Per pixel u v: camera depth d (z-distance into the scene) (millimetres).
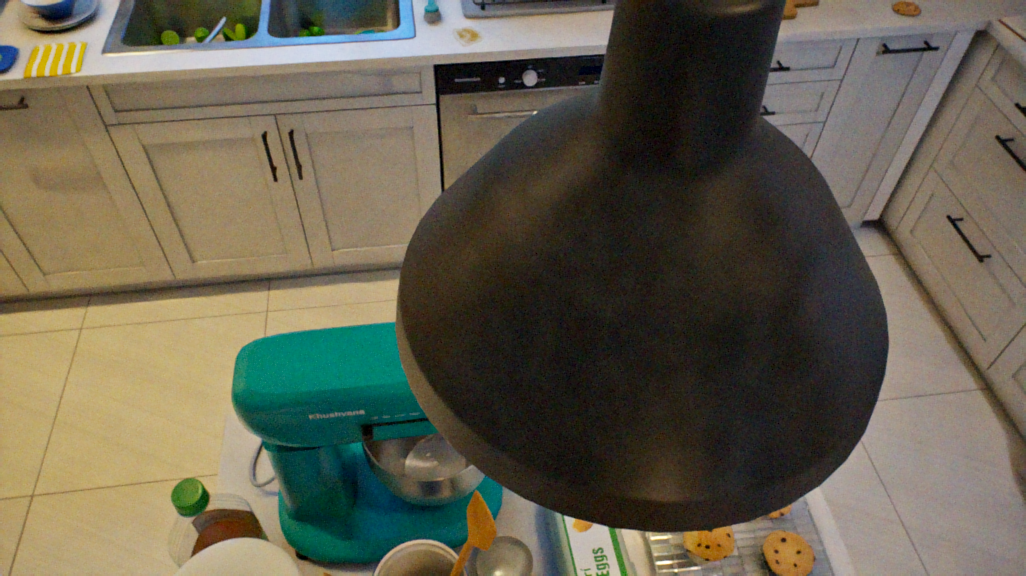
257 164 2276
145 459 2260
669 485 322
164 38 2359
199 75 1995
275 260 2569
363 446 1055
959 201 2437
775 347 317
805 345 324
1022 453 2321
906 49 2224
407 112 2202
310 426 954
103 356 2501
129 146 2162
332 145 2262
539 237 325
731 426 319
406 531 1137
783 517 1200
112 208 2326
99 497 2181
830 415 337
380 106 2174
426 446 1218
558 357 321
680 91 284
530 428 330
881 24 2177
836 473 2267
